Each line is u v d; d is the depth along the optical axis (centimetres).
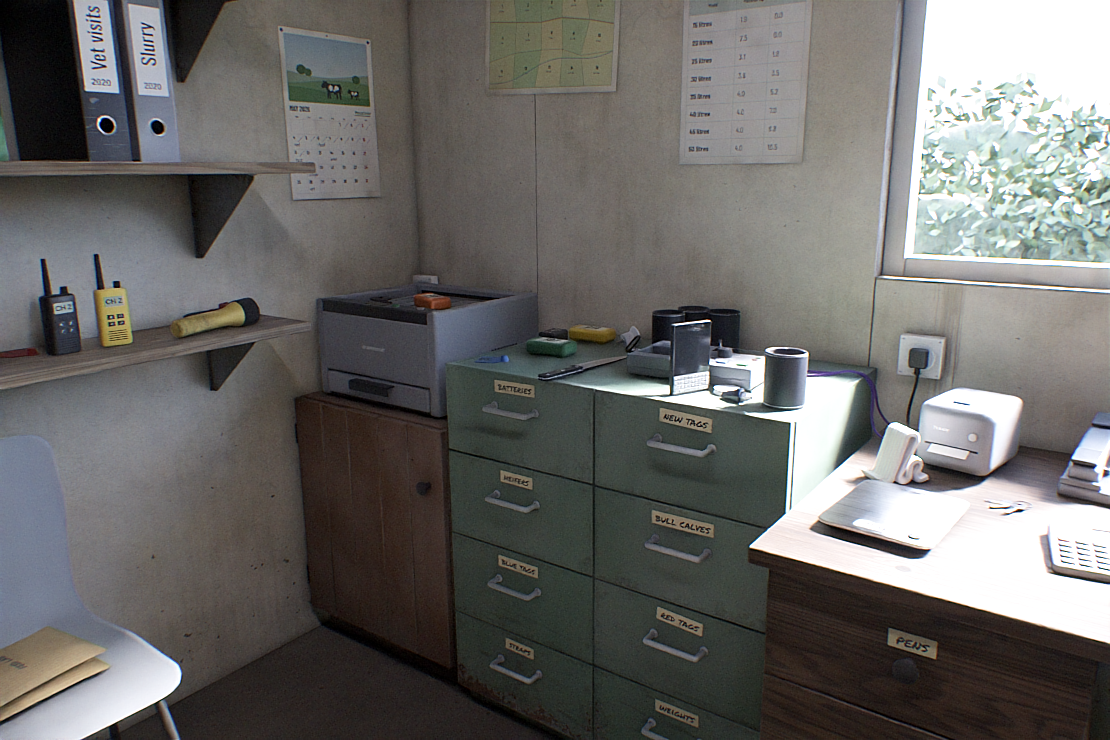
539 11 211.9
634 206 206.9
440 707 204.4
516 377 174.3
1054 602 105.8
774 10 177.5
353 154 228.4
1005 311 162.9
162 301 190.4
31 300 168.3
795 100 178.4
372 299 218.9
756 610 151.2
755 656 153.2
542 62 214.2
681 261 202.2
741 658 155.1
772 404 148.7
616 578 168.9
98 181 175.7
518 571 184.9
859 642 118.1
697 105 191.7
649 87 198.3
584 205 215.5
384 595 215.3
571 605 177.7
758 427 143.9
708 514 153.5
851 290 179.6
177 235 191.3
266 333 185.8
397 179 242.9
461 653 201.8
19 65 155.0
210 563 209.5
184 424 198.8
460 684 204.3
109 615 190.1
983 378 167.5
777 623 125.3
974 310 166.1
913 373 172.2
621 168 207.0
